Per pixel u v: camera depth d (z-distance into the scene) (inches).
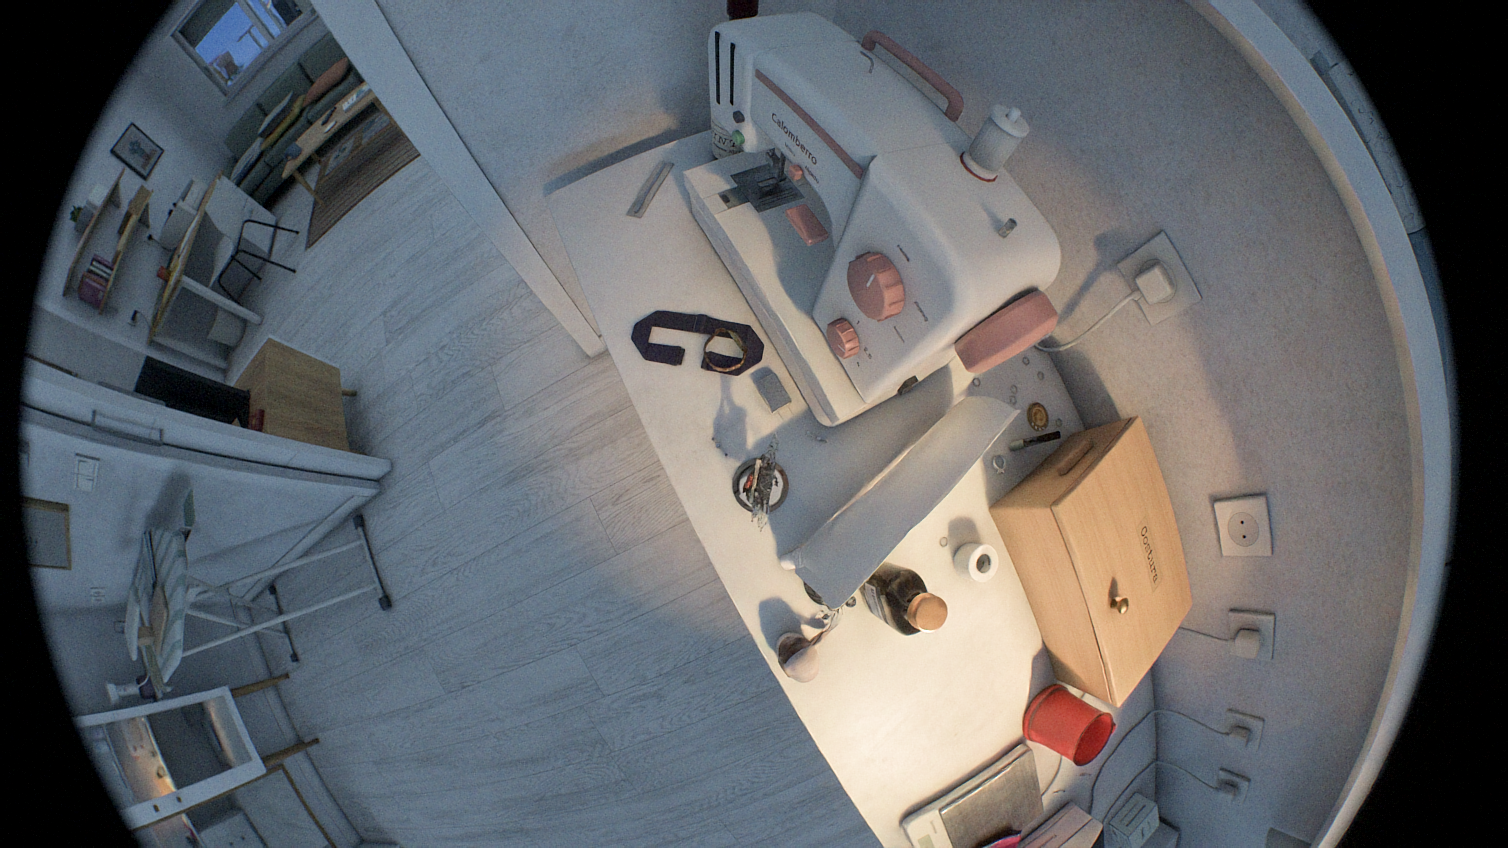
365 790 36.04
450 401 47.69
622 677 43.07
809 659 14.32
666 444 17.70
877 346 11.67
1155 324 11.61
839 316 12.99
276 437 25.25
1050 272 7.80
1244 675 8.15
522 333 49.32
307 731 36.76
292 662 39.23
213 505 19.74
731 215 16.19
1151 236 9.93
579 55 14.61
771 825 39.86
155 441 9.10
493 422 47.40
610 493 46.46
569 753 40.97
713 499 17.39
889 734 15.79
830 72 8.05
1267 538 7.41
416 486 45.76
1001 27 9.50
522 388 48.16
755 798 40.65
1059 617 14.55
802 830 39.72
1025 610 16.79
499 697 41.81
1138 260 11.00
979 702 16.02
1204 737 10.37
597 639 43.73
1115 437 13.63
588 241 19.25
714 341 18.47
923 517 12.89
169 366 12.04
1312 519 4.82
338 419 40.29
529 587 44.40
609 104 18.96
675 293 18.82
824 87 7.89
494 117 15.60
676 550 45.66
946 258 7.24
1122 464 12.92
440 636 42.70
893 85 8.06
